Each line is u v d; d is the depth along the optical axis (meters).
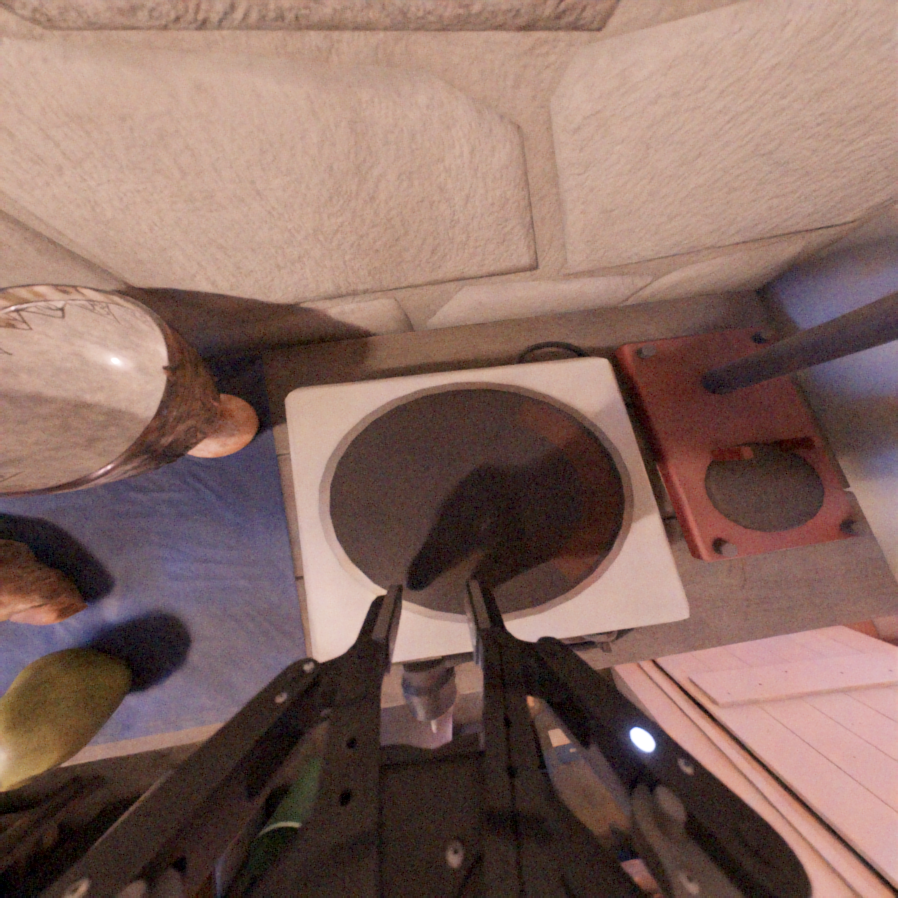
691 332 0.248
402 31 0.089
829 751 0.594
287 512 0.216
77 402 0.171
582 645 0.195
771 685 0.757
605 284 0.230
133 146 0.102
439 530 0.145
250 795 0.059
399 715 0.400
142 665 0.195
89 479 0.119
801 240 0.213
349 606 0.148
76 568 0.205
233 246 0.147
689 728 0.697
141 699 0.191
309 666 0.077
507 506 0.149
